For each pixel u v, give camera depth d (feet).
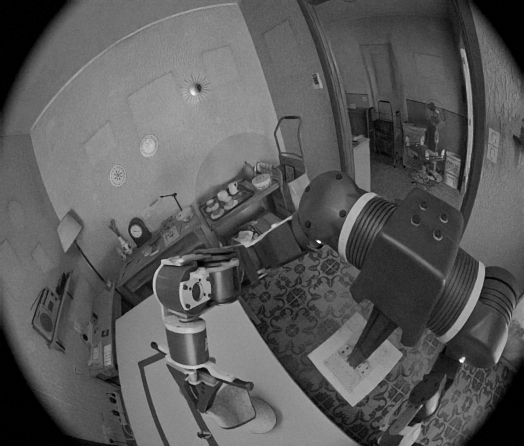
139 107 3.355
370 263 0.576
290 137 5.901
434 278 0.311
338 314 3.949
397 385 1.887
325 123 4.285
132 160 3.844
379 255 0.514
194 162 4.988
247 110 5.223
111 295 2.995
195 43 3.294
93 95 2.119
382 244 0.482
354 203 0.722
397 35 3.511
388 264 0.486
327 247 5.679
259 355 1.558
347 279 4.600
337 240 0.761
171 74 3.450
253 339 1.720
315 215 0.852
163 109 3.821
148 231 4.644
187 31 2.902
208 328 1.935
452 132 4.297
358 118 8.584
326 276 4.913
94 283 3.551
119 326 2.093
